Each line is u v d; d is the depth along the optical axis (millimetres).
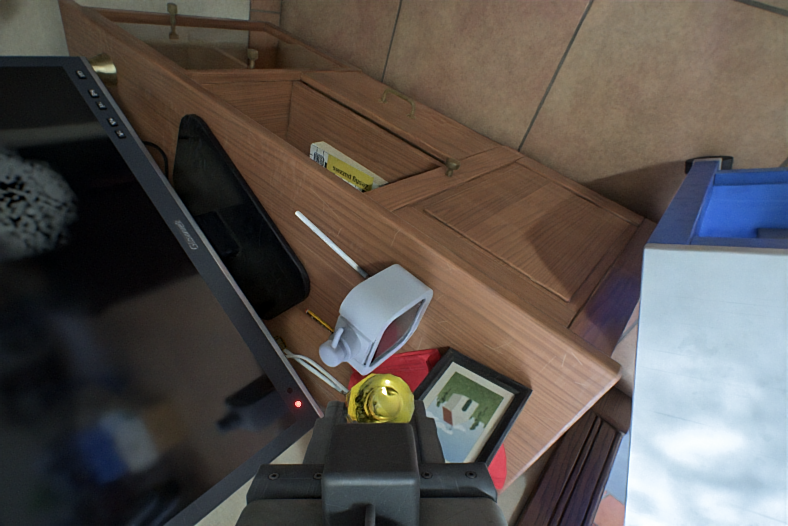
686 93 781
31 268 538
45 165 602
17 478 447
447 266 504
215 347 623
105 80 831
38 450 466
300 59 1200
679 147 818
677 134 813
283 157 615
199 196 781
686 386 419
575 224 716
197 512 522
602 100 868
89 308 554
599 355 441
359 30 1159
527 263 574
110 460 497
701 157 792
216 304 653
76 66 699
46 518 446
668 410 440
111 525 472
